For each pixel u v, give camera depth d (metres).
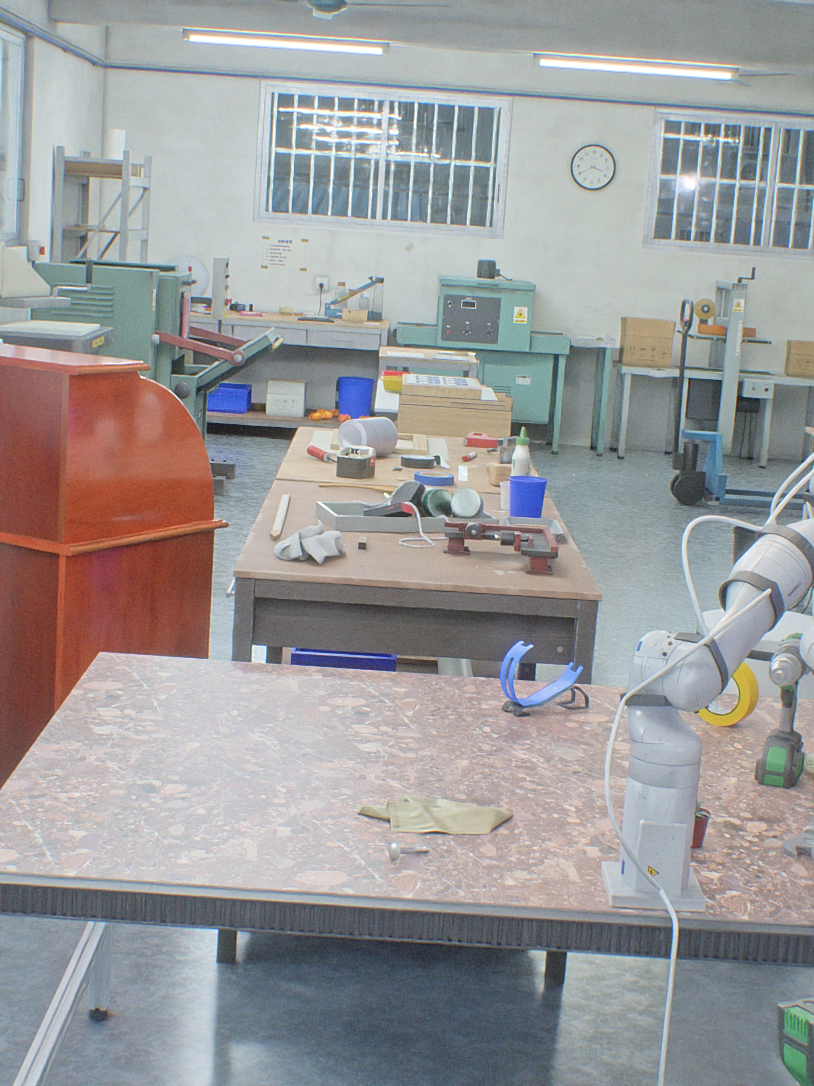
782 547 2.372
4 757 4.489
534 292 13.010
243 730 2.972
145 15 10.588
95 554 4.350
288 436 12.588
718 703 3.349
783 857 2.536
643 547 9.147
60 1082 3.244
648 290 13.012
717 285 12.881
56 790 2.610
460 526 3.976
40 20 10.370
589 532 9.485
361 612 3.707
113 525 4.391
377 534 4.157
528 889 2.349
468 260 12.965
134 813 2.536
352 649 3.721
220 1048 3.419
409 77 12.729
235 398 12.498
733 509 10.628
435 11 10.594
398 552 3.954
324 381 13.117
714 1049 3.556
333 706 3.152
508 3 10.589
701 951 2.272
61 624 4.292
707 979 3.890
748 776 2.907
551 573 3.817
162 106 12.754
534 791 2.757
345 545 3.993
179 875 2.315
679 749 2.286
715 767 2.945
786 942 2.273
